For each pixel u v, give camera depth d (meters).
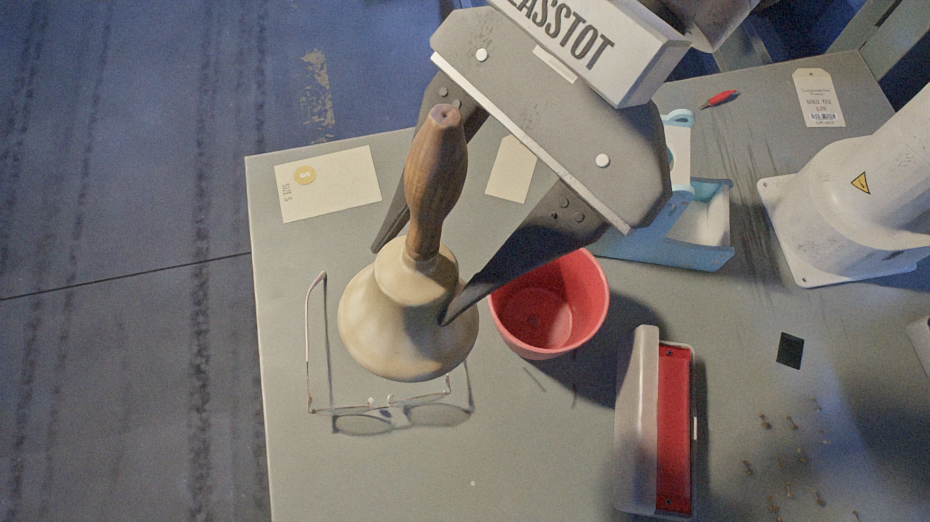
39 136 1.718
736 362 0.588
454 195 0.243
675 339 0.598
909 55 0.689
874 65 0.728
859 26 0.888
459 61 0.279
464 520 0.533
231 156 1.689
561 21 0.191
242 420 1.401
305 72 1.806
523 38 0.265
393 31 1.869
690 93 0.717
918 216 0.563
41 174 1.668
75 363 1.457
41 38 1.862
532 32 0.197
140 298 1.522
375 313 0.313
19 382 1.439
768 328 0.602
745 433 0.562
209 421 1.401
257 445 1.379
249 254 1.570
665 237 0.583
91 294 1.527
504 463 0.552
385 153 0.686
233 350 1.468
